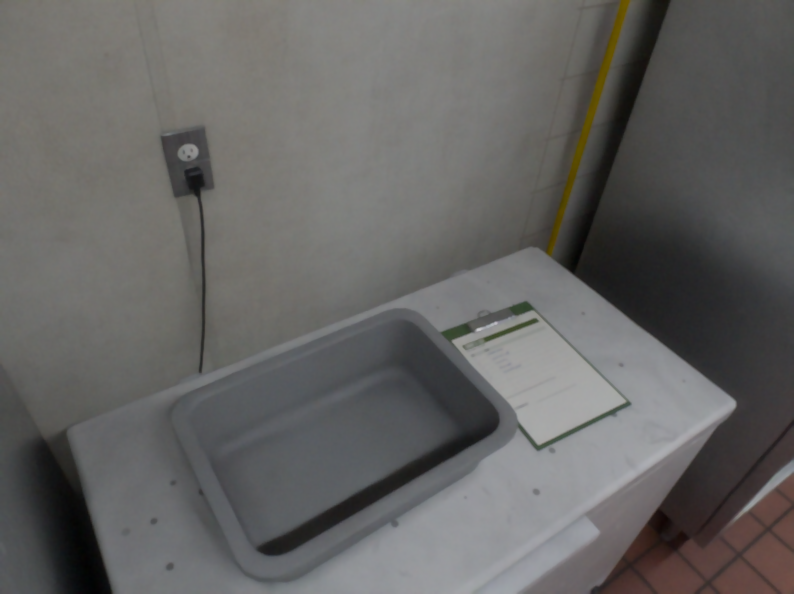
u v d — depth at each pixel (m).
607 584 1.717
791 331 1.242
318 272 1.292
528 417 1.069
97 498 0.906
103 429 0.998
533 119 1.383
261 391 0.964
